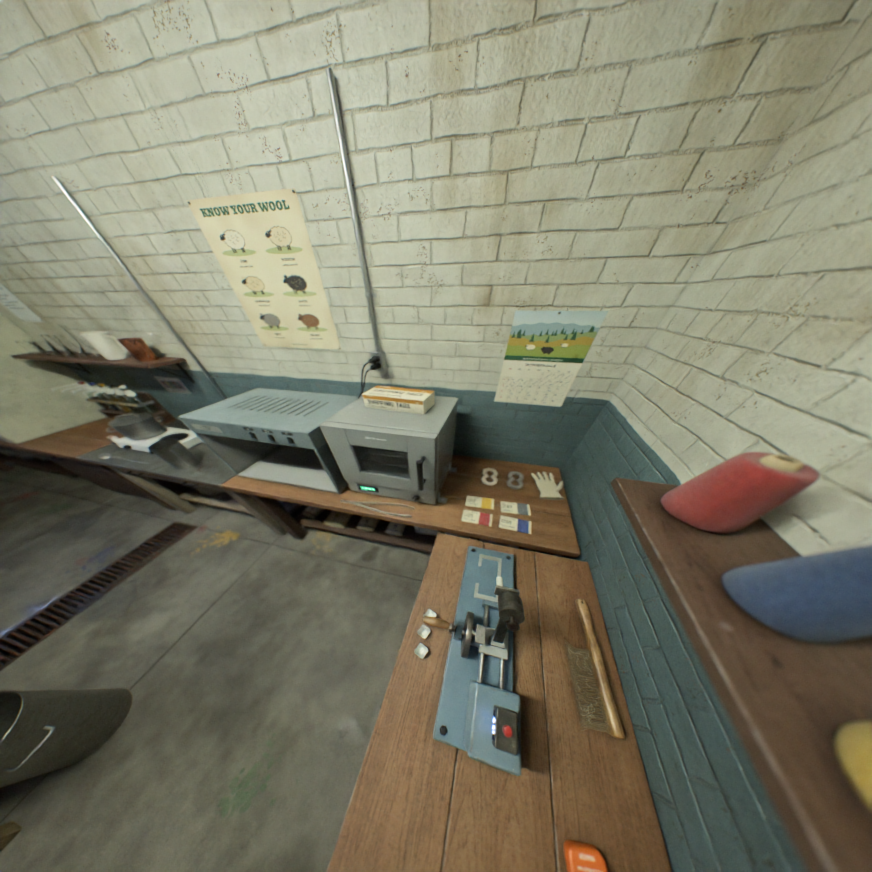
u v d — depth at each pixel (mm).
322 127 656
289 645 1312
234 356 1339
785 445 396
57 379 1760
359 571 1662
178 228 924
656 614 565
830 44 443
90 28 623
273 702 1128
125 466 1432
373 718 1083
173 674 1214
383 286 909
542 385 1052
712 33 459
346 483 1243
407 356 1099
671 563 338
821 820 173
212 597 1525
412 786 492
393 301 940
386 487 1115
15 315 1505
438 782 496
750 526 391
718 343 563
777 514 386
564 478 1335
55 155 842
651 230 657
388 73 571
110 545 1850
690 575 324
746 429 461
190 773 961
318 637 1342
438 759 520
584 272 751
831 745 201
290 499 1205
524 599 793
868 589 207
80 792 926
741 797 355
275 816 880
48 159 856
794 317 424
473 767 511
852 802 179
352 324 1047
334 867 423
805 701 223
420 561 1722
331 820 873
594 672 619
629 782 494
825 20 430
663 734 487
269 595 1533
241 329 1197
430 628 726
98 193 899
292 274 951
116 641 1332
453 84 562
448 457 1221
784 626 256
